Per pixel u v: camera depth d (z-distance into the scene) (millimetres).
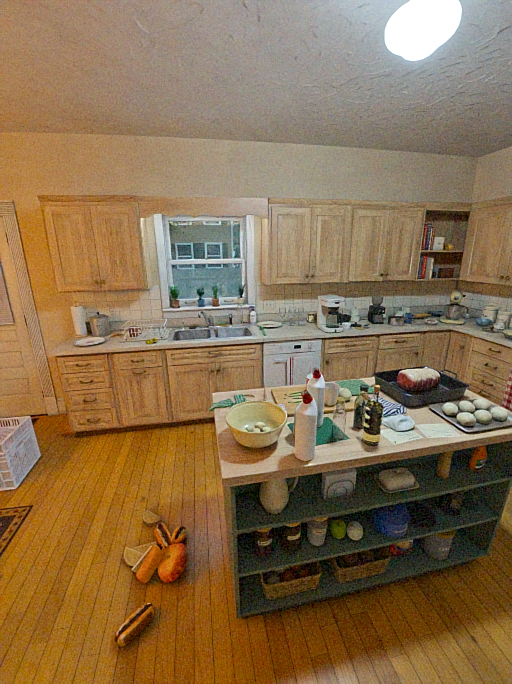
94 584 1508
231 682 1142
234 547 1165
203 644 1264
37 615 1364
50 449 2601
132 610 1393
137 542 1742
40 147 2517
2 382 3007
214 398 1597
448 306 3163
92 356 2512
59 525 1851
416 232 3043
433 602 1403
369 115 2291
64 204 2406
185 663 1200
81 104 2043
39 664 1187
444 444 1185
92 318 2793
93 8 1228
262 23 1344
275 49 1526
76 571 1571
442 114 2259
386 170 3139
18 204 2603
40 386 3086
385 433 1262
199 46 1494
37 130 2437
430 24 980
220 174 2851
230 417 1243
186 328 3119
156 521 1853
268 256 2845
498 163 3068
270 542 1263
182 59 1595
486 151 3083
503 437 1243
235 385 2843
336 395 1439
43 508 1978
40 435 2808
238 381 2837
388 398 1568
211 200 2611
